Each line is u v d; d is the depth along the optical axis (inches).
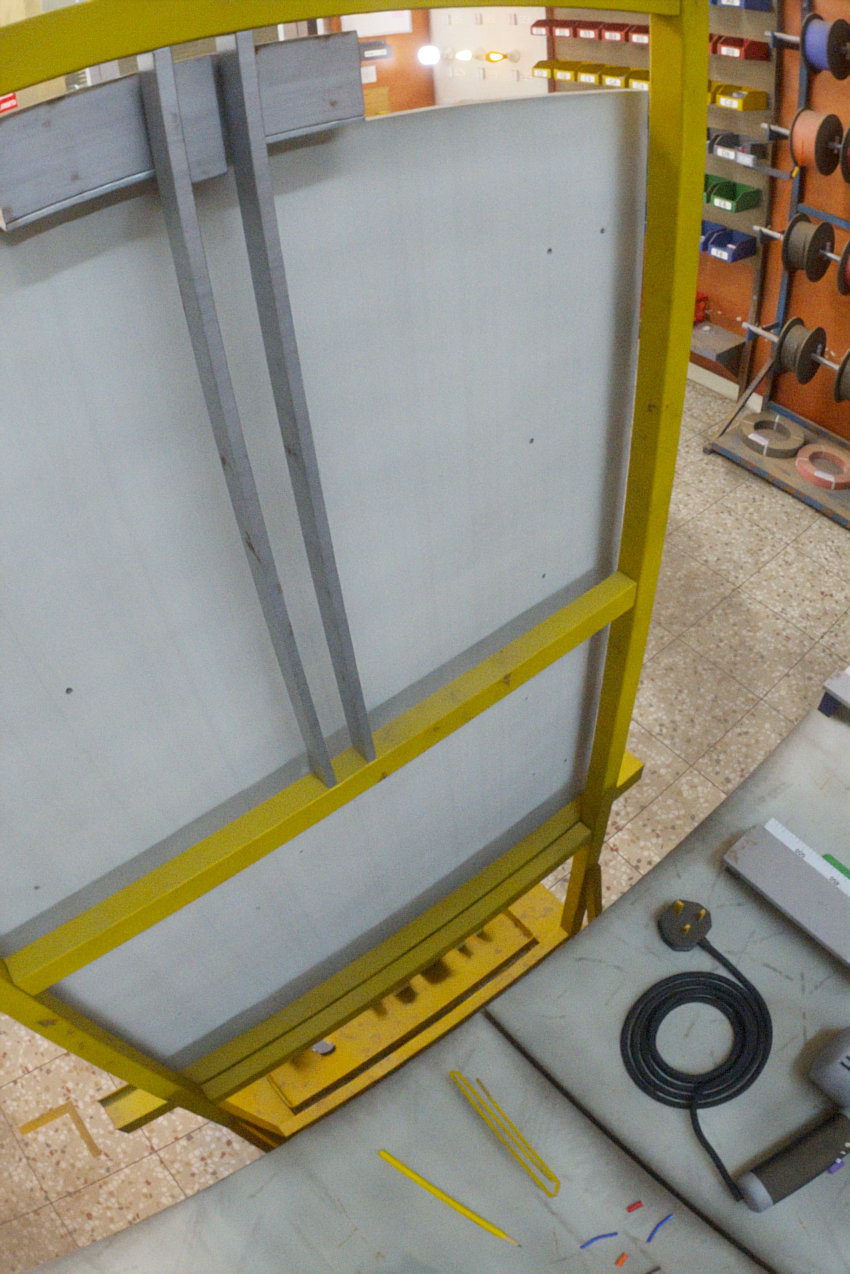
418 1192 21.10
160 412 14.98
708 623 83.68
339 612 18.46
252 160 11.05
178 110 9.70
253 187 11.46
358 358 17.52
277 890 27.53
